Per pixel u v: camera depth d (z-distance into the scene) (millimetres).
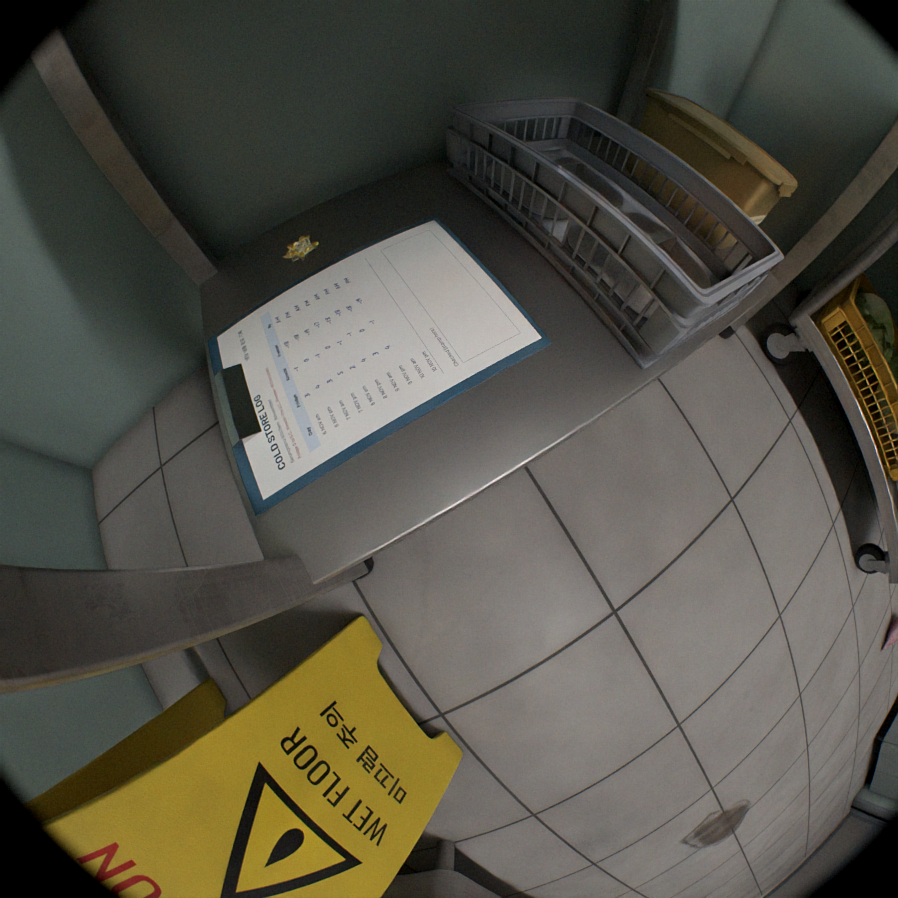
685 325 220
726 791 253
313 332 299
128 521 426
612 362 295
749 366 529
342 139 320
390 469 266
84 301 233
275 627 394
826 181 321
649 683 368
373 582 421
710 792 262
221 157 240
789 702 309
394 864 121
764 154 227
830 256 451
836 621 352
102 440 435
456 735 352
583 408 282
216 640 378
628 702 360
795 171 395
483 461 268
